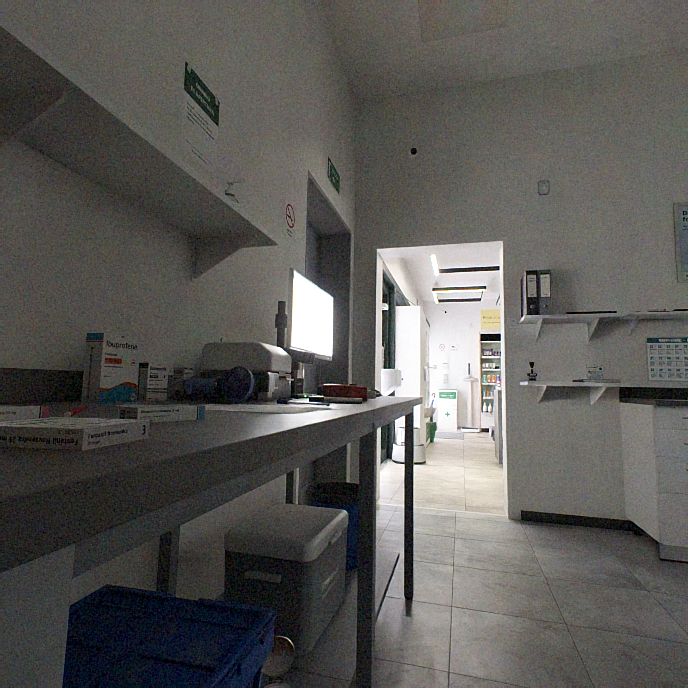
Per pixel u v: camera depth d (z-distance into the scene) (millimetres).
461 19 2937
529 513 3139
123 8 1185
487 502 3620
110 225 1129
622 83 3284
